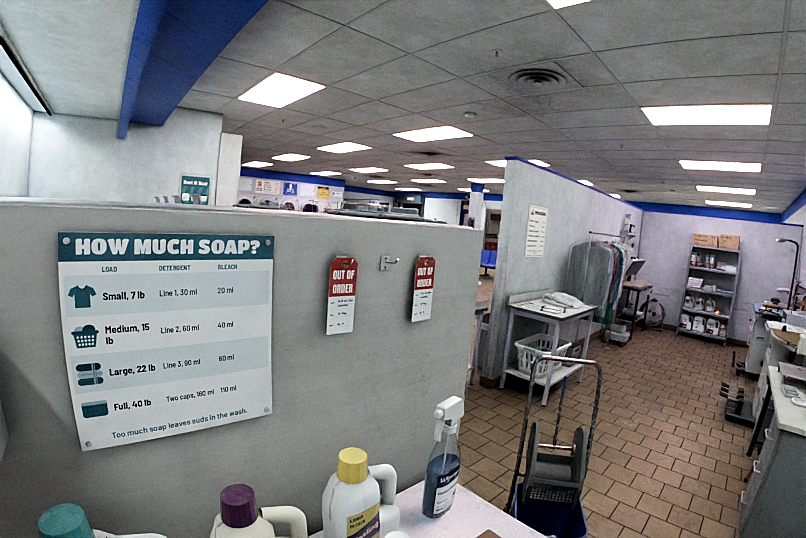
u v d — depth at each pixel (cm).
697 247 598.4
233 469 55.9
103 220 39.7
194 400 49.9
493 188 1271.4
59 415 37.2
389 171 1069.6
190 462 50.7
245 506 45.7
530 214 362.8
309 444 66.3
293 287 60.4
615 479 215.6
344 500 58.0
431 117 458.2
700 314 572.3
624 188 853.9
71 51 186.6
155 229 44.5
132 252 42.2
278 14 214.9
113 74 237.7
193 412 49.9
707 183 604.7
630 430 279.9
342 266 64.9
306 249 61.1
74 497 38.3
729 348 523.8
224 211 53.0
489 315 396.5
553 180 389.4
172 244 45.7
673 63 215.9
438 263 83.6
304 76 334.6
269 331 57.5
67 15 142.9
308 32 242.1
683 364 446.1
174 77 256.2
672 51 200.7
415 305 78.6
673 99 276.7
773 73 186.1
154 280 44.6
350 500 58.1
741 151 370.6
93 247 38.7
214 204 495.5
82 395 38.8
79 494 38.8
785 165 376.6
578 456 148.8
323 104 429.8
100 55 199.8
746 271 535.0
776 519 134.5
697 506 180.3
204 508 52.5
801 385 184.2
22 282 33.5
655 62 221.4
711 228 578.9
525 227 360.1
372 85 354.2
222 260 50.9
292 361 61.9
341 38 251.5
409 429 85.2
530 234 367.8
